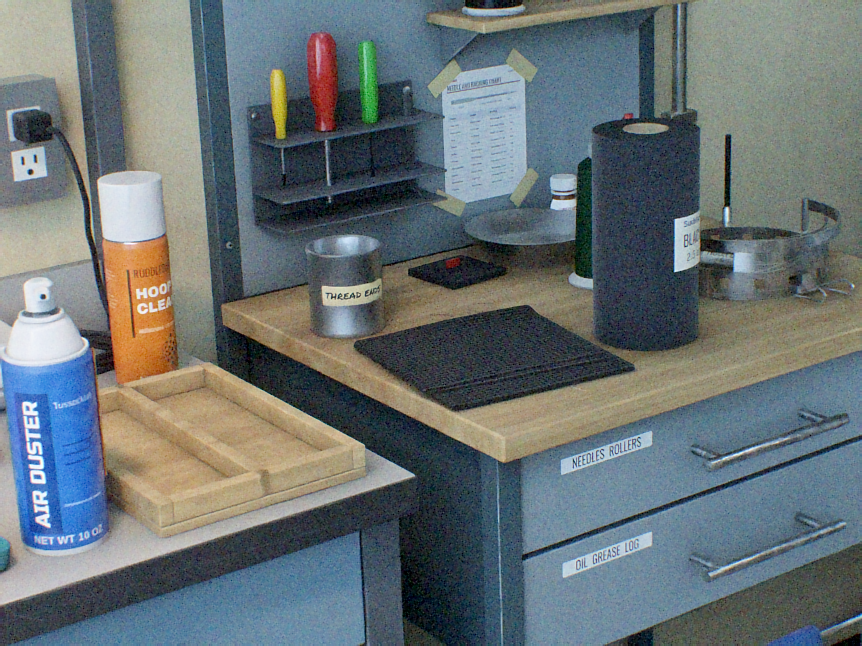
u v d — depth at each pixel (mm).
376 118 1863
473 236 1934
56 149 1711
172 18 1797
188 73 1822
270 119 1835
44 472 1293
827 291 1815
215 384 1601
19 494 1312
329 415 1772
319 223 1833
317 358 1707
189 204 1859
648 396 1561
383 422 1687
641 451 1601
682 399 1586
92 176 1768
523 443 1489
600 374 1595
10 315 1748
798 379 1701
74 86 1754
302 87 1852
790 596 2579
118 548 1323
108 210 1592
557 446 1540
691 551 1670
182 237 1863
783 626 2586
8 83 1677
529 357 1630
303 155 1868
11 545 1335
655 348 1662
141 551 1317
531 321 1730
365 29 1879
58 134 1617
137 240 1595
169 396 1600
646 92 2129
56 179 1718
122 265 1602
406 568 1709
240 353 1884
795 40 2317
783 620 2583
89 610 1284
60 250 1786
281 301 1854
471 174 2005
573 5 1925
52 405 1278
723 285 1848
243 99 1815
